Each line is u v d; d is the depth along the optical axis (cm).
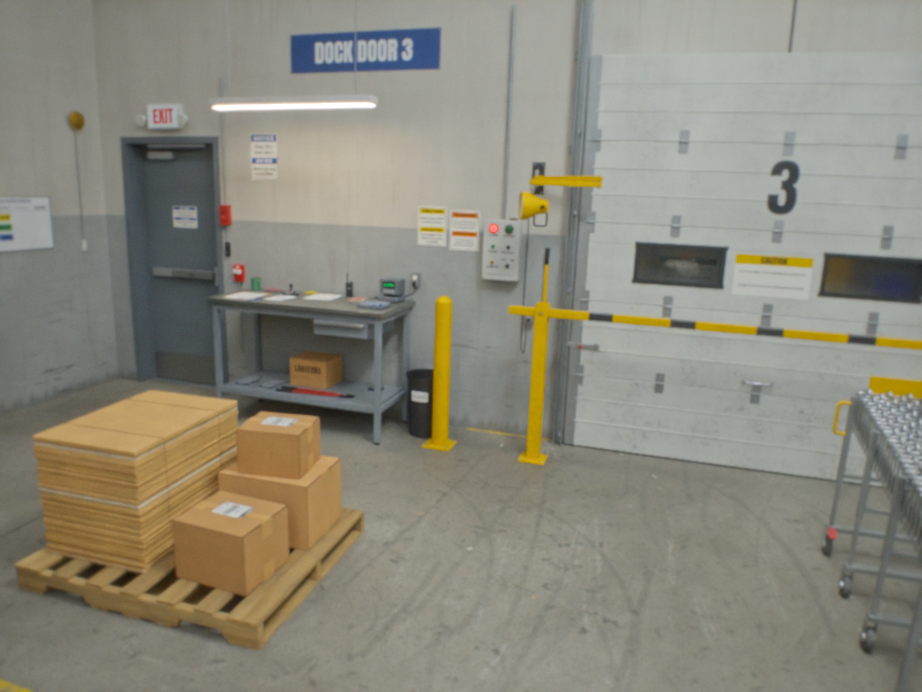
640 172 429.8
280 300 480.6
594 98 428.8
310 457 315.7
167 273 585.6
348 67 482.8
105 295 587.6
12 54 478.3
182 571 278.2
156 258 590.1
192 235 573.2
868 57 377.6
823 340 383.2
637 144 426.8
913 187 384.2
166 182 570.3
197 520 274.0
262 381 519.4
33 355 523.7
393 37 468.1
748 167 409.6
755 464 445.5
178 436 296.3
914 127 377.7
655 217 432.7
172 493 294.4
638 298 446.8
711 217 422.3
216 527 269.0
